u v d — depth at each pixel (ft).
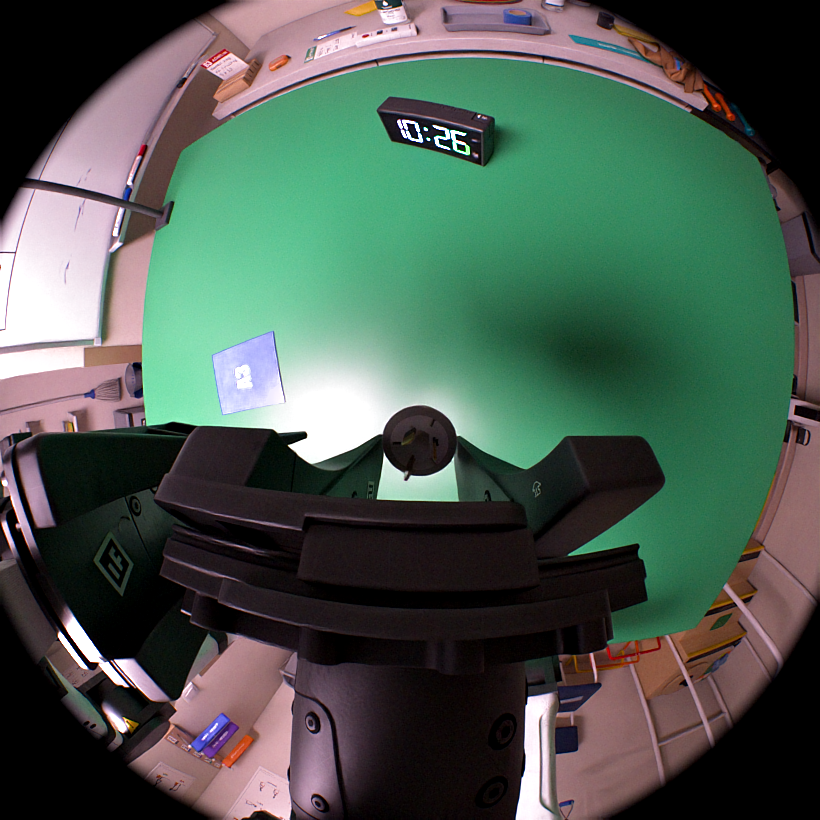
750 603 2.101
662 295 0.772
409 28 0.726
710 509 0.833
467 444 0.421
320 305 1.106
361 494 0.347
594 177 0.734
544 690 0.643
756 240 0.492
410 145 0.878
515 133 0.765
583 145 0.701
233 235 1.146
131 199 1.019
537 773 0.319
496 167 0.829
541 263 0.881
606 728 2.316
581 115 0.648
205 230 1.185
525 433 1.013
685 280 0.721
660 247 0.727
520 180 0.821
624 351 0.863
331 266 1.063
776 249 0.431
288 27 0.837
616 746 1.773
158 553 0.248
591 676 3.811
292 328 1.155
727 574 0.815
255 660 3.191
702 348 0.754
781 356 0.570
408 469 0.428
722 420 0.767
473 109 0.769
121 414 4.204
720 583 0.835
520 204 0.847
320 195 1.010
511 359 0.977
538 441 1.006
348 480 0.285
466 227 0.917
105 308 1.302
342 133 0.919
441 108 0.626
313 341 1.142
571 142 0.712
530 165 0.793
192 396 1.396
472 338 0.996
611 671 3.754
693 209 0.614
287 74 1.048
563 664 4.343
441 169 0.880
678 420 0.839
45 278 0.658
